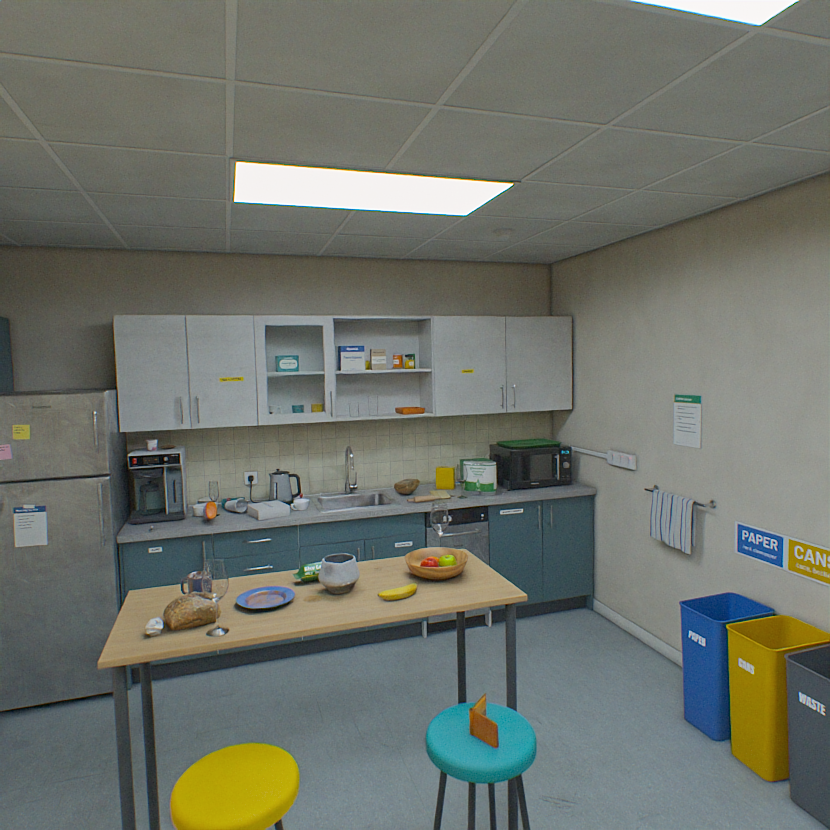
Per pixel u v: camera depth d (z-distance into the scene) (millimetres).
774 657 2491
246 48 1460
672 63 1583
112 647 1776
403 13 1331
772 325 2854
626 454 3909
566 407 4495
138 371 3570
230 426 3754
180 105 1764
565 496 4194
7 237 3391
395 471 4450
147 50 1459
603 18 1368
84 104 1743
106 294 3788
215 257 3975
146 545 3402
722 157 2331
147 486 3632
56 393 3152
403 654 3767
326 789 2576
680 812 2398
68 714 3189
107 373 3819
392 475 4444
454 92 1722
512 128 1995
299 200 2758
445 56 1520
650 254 3642
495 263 4602
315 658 3742
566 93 1745
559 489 4269
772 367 2865
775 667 2495
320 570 2152
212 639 1813
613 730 2941
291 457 4205
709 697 2842
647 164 2393
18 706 3184
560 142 2132
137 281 3839
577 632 4017
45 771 2735
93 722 3111
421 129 1982
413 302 4419
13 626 3152
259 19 1341
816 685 2298
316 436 4250
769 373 2882
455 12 1331
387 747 2850
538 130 2017
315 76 1608
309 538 3689
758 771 2593
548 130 2019
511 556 4134
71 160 2198
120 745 1747
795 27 1424
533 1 1298
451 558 2294
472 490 4145
